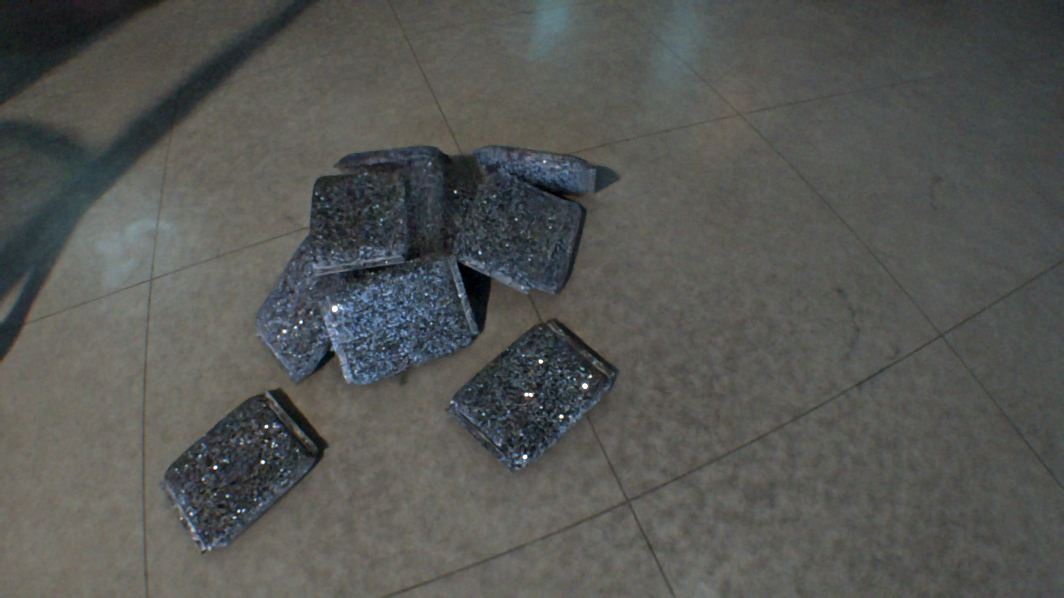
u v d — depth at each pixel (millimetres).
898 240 568
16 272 524
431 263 441
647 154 642
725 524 386
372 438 425
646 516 391
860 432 429
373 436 426
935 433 426
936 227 584
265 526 377
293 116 691
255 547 367
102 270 527
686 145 656
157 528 369
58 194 607
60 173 633
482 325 493
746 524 386
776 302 512
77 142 676
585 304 508
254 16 898
